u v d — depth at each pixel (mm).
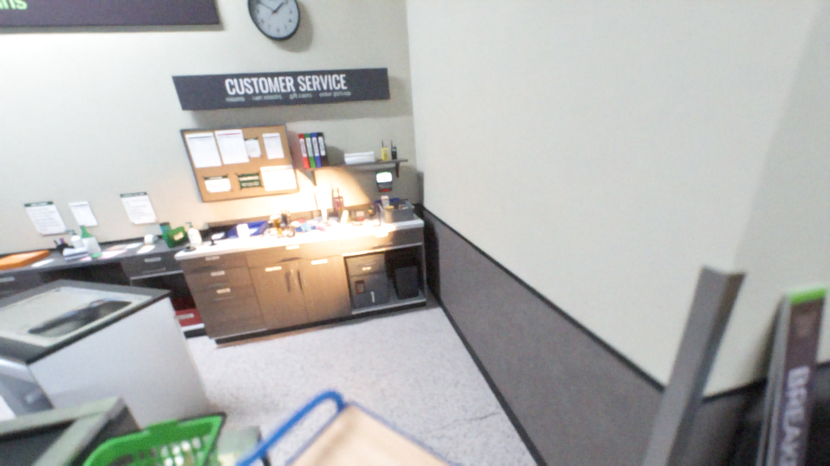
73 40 2218
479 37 1434
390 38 2650
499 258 1563
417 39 2420
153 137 2518
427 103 2405
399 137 2944
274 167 2757
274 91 2550
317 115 2727
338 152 2869
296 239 2378
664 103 668
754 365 731
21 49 2175
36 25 2135
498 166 1435
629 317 839
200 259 2296
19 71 2211
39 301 1736
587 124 884
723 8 547
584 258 974
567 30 907
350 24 2553
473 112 1615
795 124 507
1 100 2242
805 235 610
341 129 2808
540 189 1145
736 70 542
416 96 2700
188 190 2703
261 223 2863
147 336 1611
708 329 644
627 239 809
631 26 716
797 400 711
